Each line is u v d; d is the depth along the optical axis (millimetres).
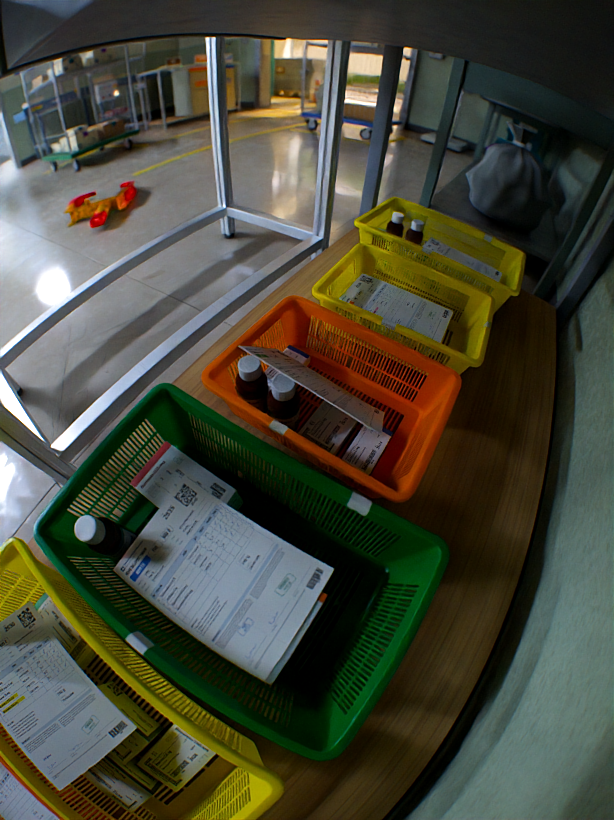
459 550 401
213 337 844
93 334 837
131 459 380
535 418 536
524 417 536
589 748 101
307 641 330
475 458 485
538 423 530
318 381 471
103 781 147
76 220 1319
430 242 750
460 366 503
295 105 4039
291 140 2228
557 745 137
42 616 277
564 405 609
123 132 2044
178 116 3020
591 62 68
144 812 139
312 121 2473
